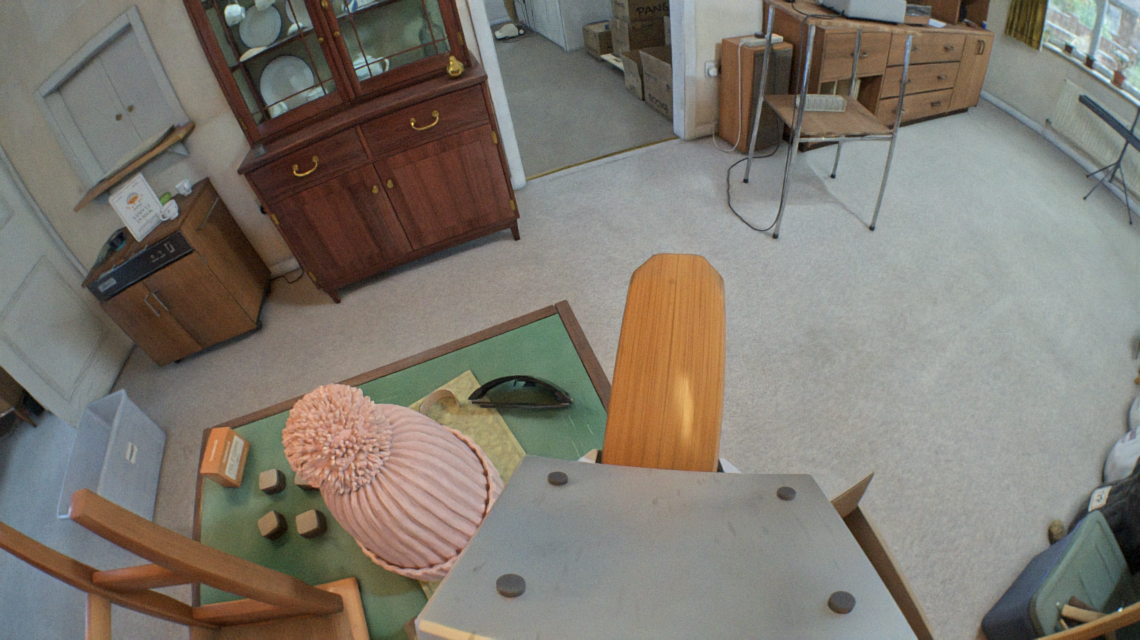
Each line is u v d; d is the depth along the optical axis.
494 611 0.068
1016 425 0.924
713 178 2.092
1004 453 0.884
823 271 1.565
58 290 1.380
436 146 1.529
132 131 1.399
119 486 1.034
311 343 1.720
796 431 1.158
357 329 1.736
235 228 1.752
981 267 1.404
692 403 0.179
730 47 1.924
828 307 1.443
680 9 1.854
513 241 1.971
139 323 1.455
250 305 1.728
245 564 0.294
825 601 0.064
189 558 0.232
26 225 1.151
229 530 0.502
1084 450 0.735
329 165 1.428
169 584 0.254
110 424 1.310
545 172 2.340
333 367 1.609
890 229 1.661
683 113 2.270
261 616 0.370
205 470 0.517
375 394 0.660
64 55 0.912
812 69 1.798
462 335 1.630
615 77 3.243
